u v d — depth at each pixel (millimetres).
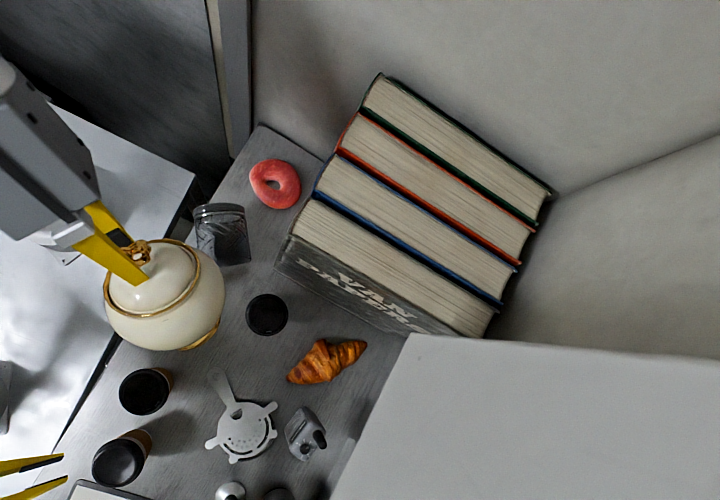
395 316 513
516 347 192
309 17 431
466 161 448
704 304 270
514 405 173
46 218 247
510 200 459
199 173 1239
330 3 401
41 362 686
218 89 685
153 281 336
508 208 458
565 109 381
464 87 416
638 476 113
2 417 663
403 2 360
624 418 126
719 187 306
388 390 304
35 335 687
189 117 860
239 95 639
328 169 407
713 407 105
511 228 456
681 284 293
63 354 695
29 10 760
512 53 354
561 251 442
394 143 428
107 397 614
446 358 248
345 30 424
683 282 292
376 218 416
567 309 387
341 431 700
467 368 221
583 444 134
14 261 687
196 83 701
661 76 311
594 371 145
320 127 631
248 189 689
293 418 662
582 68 336
